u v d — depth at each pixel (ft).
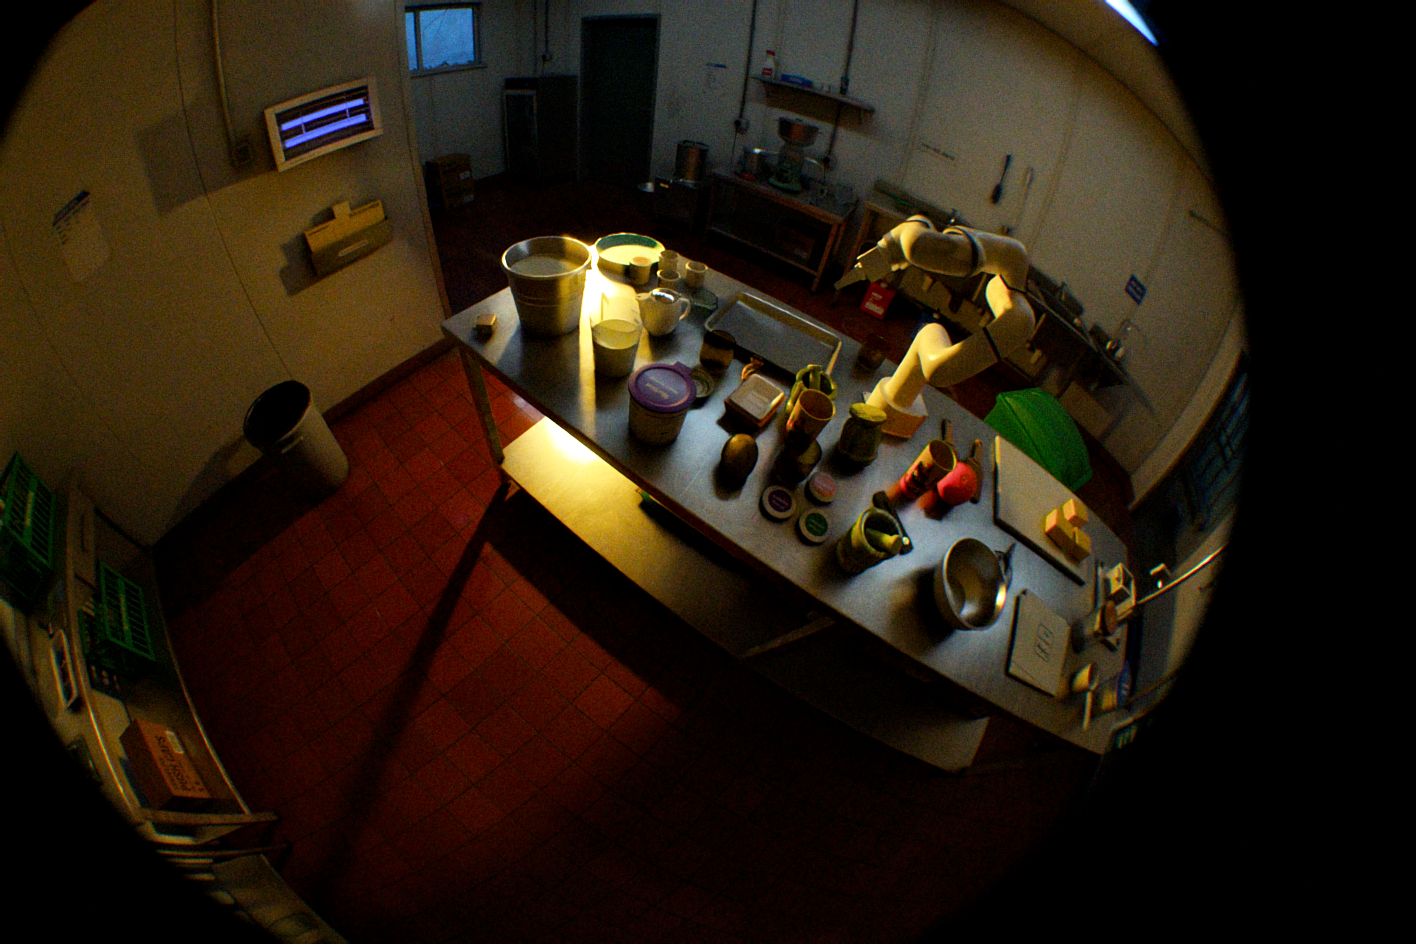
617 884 1.694
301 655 3.292
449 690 3.387
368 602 4.011
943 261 1.662
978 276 6.105
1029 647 1.155
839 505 2.215
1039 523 1.799
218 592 3.524
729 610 3.639
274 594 3.784
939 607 1.500
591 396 2.851
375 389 6.438
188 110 2.007
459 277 9.374
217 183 2.846
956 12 3.566
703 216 11.311
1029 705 0.847
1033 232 5.239
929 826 1.306
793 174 8.390
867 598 1.754
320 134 3.511
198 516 4.147
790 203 8.451
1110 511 3.853
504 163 14.705
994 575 1.498
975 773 1.318
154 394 3.084
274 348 4.570
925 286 7.444
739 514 2.203
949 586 1.688
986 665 1.229
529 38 11.740
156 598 2.587
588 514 4.468
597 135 13.736
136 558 2.840
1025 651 1.149
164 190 2.270
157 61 1.240
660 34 9.189
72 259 1.396
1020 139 4.351
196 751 1.334
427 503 5.128
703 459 2.486
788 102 8.292
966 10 3.321
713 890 1.514
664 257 4.128
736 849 1.945
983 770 1.247
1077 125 2.755
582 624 4.099
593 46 11.239
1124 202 2.467
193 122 2.154
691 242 11.063
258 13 1.919
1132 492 3.602
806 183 9.278
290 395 4.704
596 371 3.034
